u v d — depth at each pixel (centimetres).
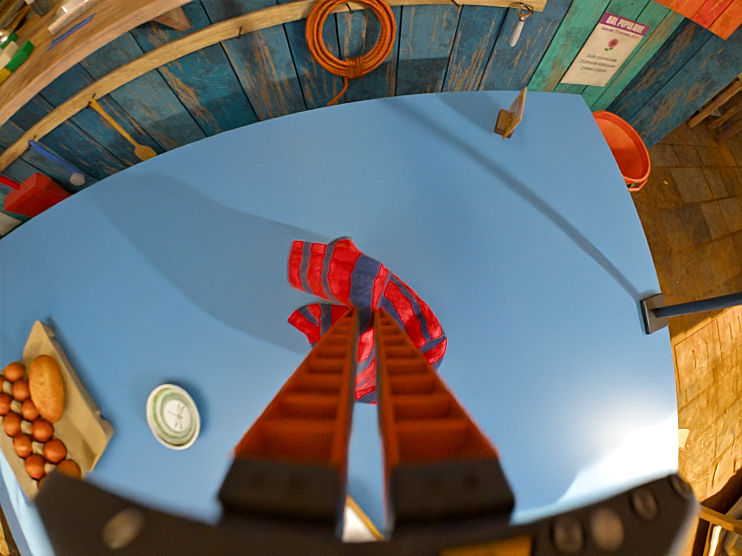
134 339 38.9
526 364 38.7
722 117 118.2
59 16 30.8
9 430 24.5
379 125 45.5
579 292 40.6
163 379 37.9
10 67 28.6
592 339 39.2
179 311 39.8
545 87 88.5
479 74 81.2
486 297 40.4
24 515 29.0
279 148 44.7
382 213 42.6
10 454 22.9
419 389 9.5
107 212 43.0
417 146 44.8
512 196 43.3
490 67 78.3
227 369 38.4
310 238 41.9
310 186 43.4
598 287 40.7
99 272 40.9
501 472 5.3
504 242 41.9
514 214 42.8
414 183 43.5
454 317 39.9
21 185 55.3
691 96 70.0
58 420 32.4
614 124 83.5
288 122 45.7
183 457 35.7
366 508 34.9
